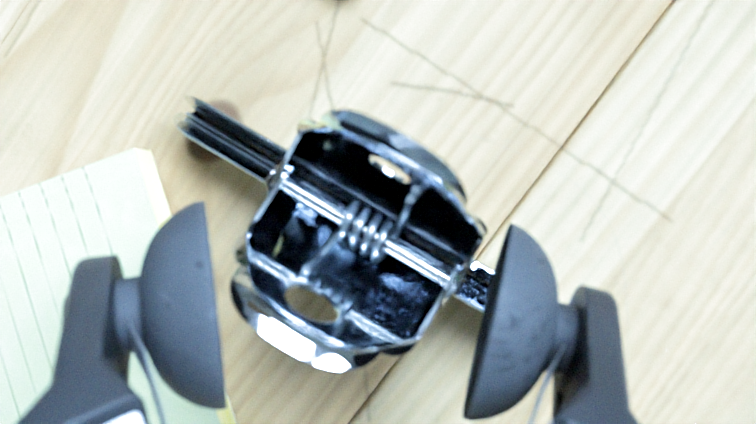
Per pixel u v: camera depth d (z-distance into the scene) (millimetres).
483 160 166
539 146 164
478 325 166
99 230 169
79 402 70
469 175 166
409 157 96
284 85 173
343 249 136
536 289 94
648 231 160
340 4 170
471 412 96
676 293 159
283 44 173
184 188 177
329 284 117
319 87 171
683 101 159
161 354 88
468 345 166
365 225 124
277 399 174
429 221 128
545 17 163
